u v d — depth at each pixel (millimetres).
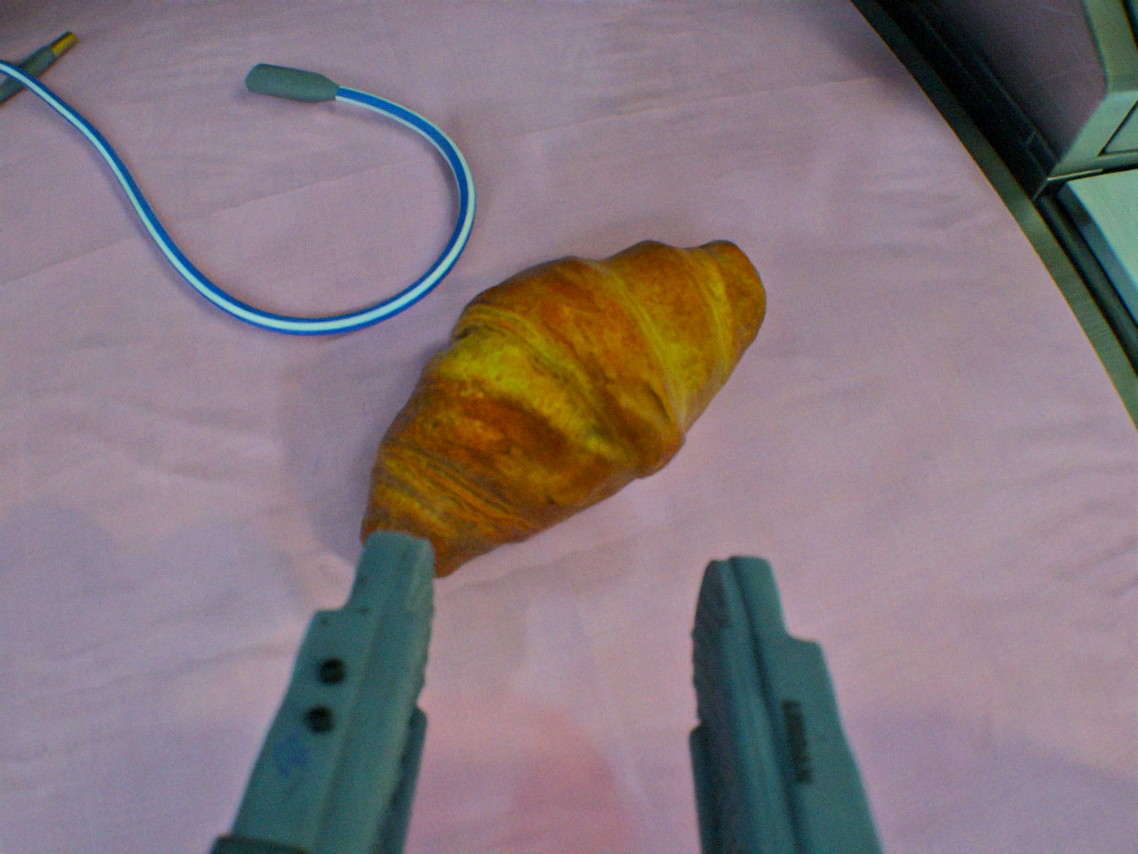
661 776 218
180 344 270
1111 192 328
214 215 294
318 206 297
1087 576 247
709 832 116
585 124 319
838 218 305
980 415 271
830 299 288
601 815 213
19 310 274
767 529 251
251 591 236
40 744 210
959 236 305
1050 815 212
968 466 262
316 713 101
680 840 211
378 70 329
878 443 265
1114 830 209
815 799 95
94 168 305
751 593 133
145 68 331
